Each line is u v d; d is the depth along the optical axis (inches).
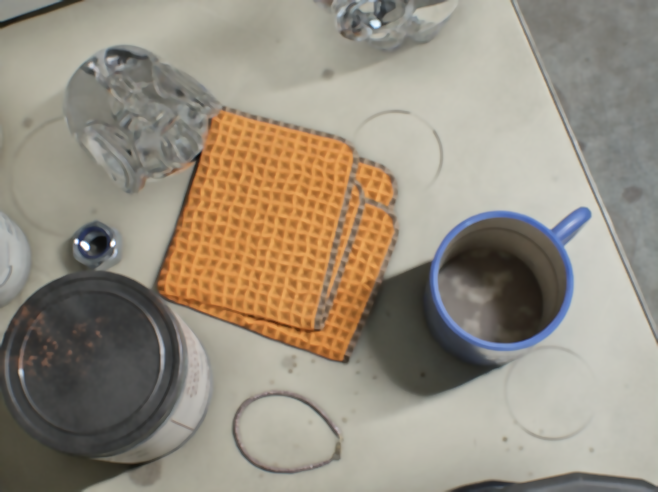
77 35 30.90
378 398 28.52
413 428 28.34
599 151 66.13
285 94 30.43
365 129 30.17
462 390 28.54
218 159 29.52
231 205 29.24
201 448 28.29
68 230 29.63
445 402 28.48
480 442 28.23
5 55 30.79
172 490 28.06
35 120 30.35
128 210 29.74
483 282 28.89
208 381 27.94
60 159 30.09
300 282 28.75
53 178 29.97
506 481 26.57
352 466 28.14
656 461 28.07
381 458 28.17
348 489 28.01
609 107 66.75
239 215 29.18
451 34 30.77
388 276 29.24
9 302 29.21
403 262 29.32
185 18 30.98
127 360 23.86
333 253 28.91
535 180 29.79
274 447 28.27
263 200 29.26
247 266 28.86
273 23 30.91
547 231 25.85
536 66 30.53
